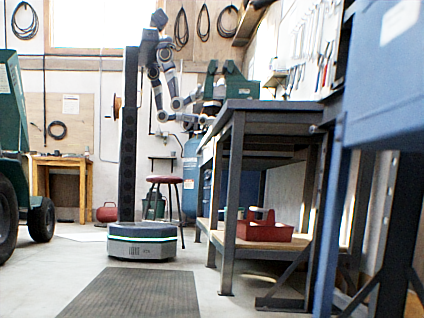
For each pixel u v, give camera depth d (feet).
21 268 8.072
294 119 5.918
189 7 18.157
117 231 9.146
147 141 19.444
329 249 2.894
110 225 9.276
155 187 18.584
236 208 6.208
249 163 9.835
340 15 4.950
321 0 8.399
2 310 5.301
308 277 5.633
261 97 14.297
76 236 13.603
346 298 4.681
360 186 6.026
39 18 18.705
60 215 20.356
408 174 3.551
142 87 18.816
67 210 20.282
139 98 19.087
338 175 2.682
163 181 11.137
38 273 7.659
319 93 8.433
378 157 6.062
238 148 6.035
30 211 11.435
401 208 3.610
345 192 2.810
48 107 19.392
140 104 18.833
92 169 19.749
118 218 9.535
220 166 8.477
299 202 9.654
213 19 18.188
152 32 8.077
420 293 3.729
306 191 8.457
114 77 18.982
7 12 18.749
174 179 11.160
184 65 18.556
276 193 11.782
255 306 5.819
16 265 8.361
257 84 6.248
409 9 1.947
